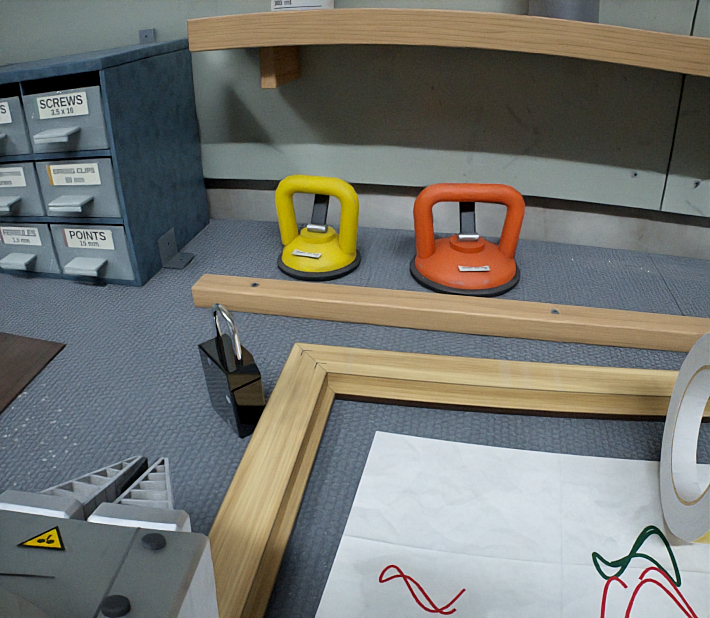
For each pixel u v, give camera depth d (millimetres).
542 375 378
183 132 586
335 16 427
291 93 582
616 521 283
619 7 460
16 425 357
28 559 101
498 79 529
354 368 391
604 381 368
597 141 539
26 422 361
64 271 561
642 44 383
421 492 315
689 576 243
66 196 497
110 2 554
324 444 353
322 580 263
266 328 473
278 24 439
